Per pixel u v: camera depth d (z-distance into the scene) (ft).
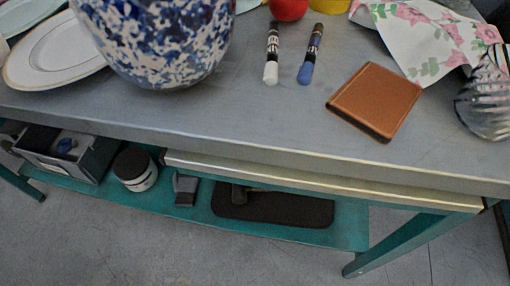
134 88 1.048
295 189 1.362
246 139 0.876
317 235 2.868
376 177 0.870
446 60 0.914
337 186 1.101
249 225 2.960
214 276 3.237
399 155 0.823
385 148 0.841
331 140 0.866
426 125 0.897
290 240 2.845
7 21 1.537
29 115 1.046
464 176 0.768
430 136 0.867
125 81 1.079
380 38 1.238
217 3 0.741
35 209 3.771
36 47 1.230
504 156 0.805
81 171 2.967
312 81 1.043
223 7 0.776
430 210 1.273
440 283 3.035
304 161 0.878
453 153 0.821
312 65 1.037
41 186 4.032
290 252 3.407
